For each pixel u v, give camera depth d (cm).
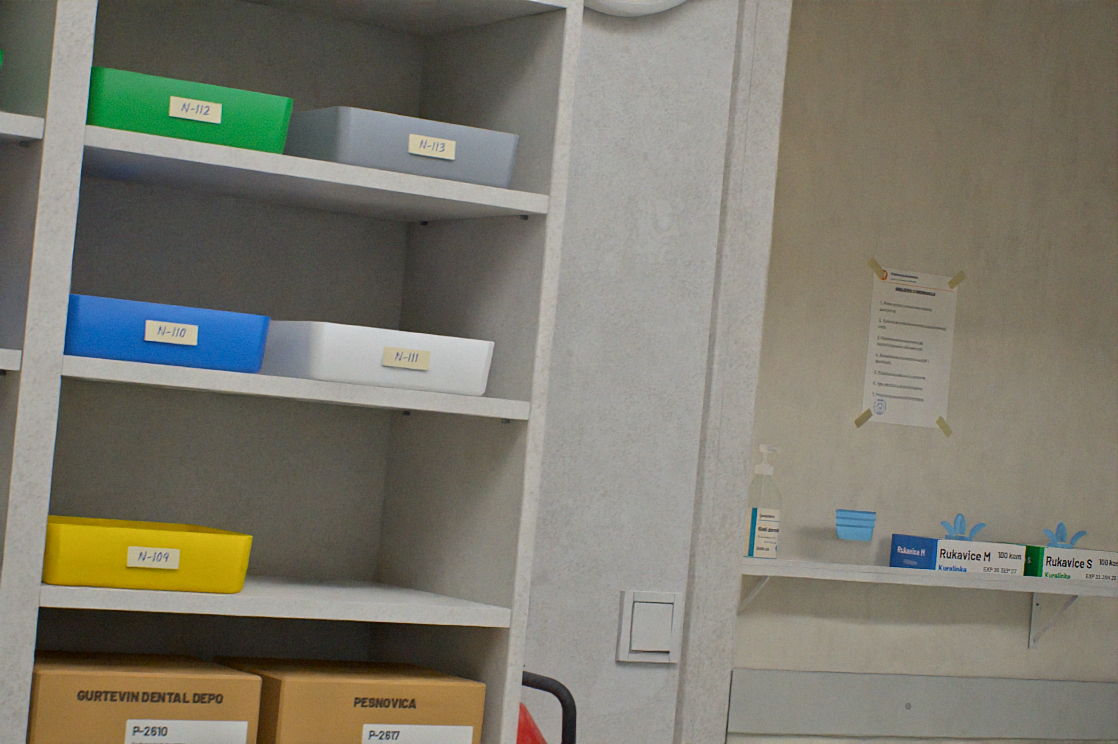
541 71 247.1
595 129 284.0
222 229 256.8
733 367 293.5
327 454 263.7
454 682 240.2
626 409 287.1
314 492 263.0
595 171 284.2
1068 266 500.0
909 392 478.9
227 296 257.2
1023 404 494.5
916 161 478.7
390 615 235.3
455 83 262.2
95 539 220.6
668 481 290.4
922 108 479.2
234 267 257.6
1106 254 505.4
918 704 479.5
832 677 468.3
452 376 239.1
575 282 283.1
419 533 259.7
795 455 464.9
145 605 222.2
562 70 243.9
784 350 463.0
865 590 474.4
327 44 262.6
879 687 474.4
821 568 449.8
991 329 489.6
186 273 254.8
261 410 259.5
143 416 252.6
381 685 235.8
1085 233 502.2
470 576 249.7
